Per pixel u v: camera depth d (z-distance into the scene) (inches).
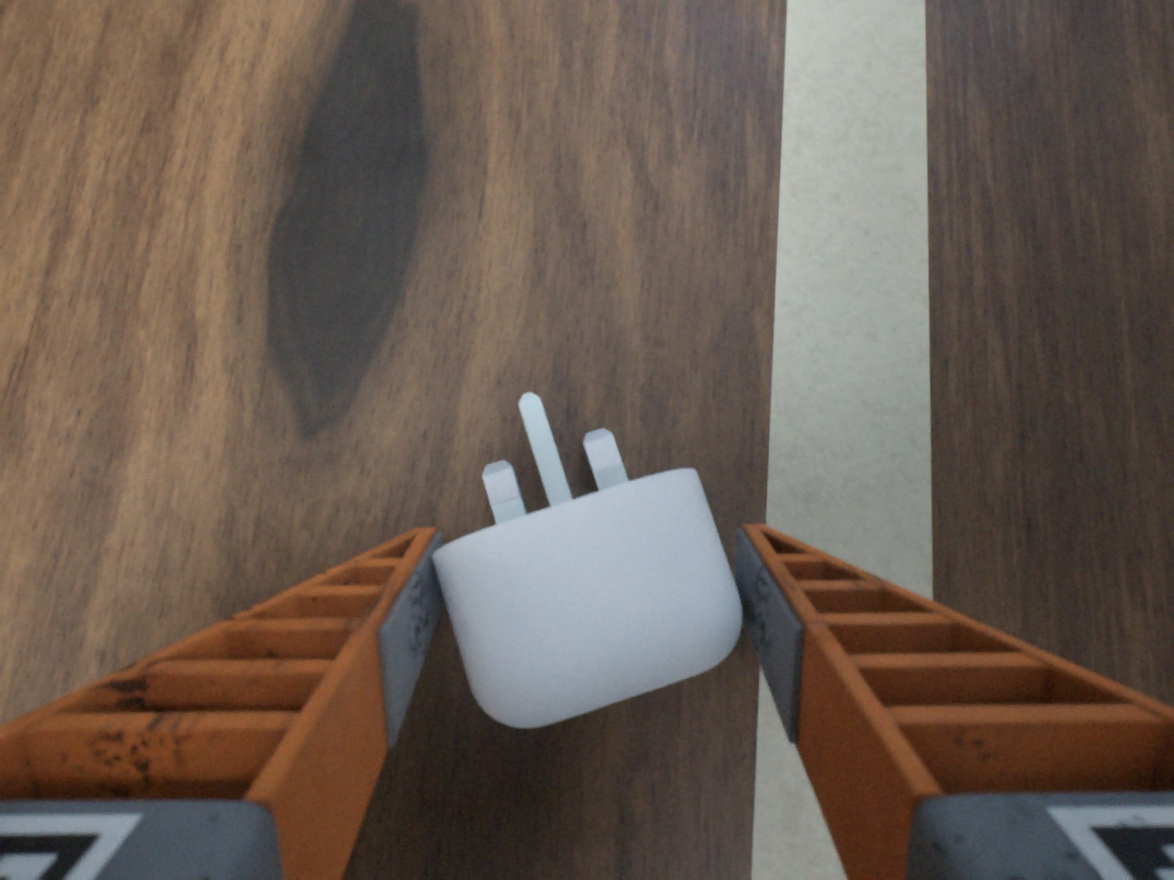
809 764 3.96
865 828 3.16
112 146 8.51
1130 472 7.18
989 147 8.10
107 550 7.36
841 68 8.41
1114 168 7.99
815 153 8.15
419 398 7.63
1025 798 2.66
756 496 7.26
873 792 3.07
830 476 7.27
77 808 2.68
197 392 7.73
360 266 8.02
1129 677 6.73
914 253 7.82
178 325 7.93
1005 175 8.01
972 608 6.93
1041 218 7.87
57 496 7.51
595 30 8.67
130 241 8.20
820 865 6.44
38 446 7.65
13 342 7.95
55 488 7.53
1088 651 6.80
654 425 7.47
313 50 8.74
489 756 6.76
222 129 8.52
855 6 8.61
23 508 7.49
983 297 7.68
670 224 8.01
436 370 7.70
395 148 8.37
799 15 8.60
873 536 7.11
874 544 7.10
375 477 7.44
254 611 4.26
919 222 7.91
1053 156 8.05
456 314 7.85
